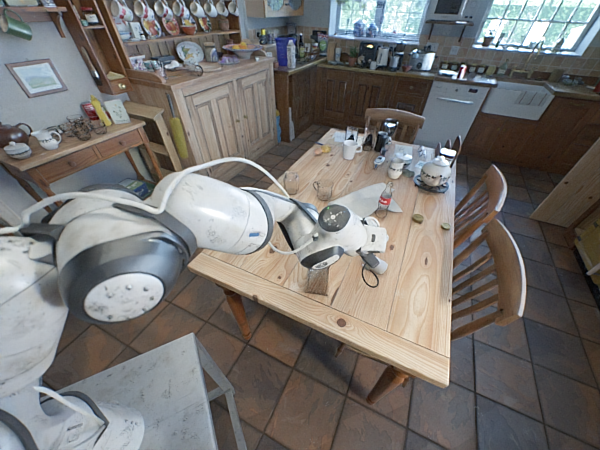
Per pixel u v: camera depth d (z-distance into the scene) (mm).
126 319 259
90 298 231
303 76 3188
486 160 3188
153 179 2449
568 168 2854
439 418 1186
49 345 300
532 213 2294
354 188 1267
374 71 3155
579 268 1898
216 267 874
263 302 791
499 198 1012
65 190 1834
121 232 261
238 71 2298
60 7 1423
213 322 1505
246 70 2389
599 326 1554
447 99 2878
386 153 1571
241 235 364
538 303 1663
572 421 1191
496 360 1388
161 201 282
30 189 1606
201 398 638
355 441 1116
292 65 2905
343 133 1782
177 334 1446
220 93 2185
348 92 3432
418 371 645
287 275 857
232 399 1108
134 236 260
